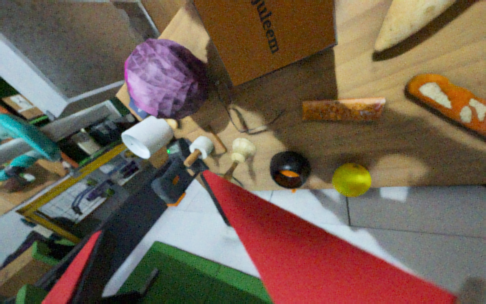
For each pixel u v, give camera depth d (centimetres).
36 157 150.8
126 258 74.5
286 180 47.3
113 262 70.7
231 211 5.5
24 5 71.9
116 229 73.9
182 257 56.6
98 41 92.9
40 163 197.0
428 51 22.7
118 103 189.0
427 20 18.1
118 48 101.1
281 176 48.2
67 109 89.7
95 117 173.4
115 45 99.9
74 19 85.4
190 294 44.3
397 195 38.3
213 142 51.4
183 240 64.6
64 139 217.3
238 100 39.8
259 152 48.6
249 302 35.8
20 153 131.8
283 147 43.8
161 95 27.4
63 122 152.1
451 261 26.6
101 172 126.3
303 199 50.9
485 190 31.3
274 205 5.1
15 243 173.4
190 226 69.4
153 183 52.5
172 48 27.8
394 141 32.0
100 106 177.1
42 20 75.8
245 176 59.5
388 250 31.6
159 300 47.8
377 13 22.2
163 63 26.4
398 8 18.6
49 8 78.2
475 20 19.6
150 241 76.0
